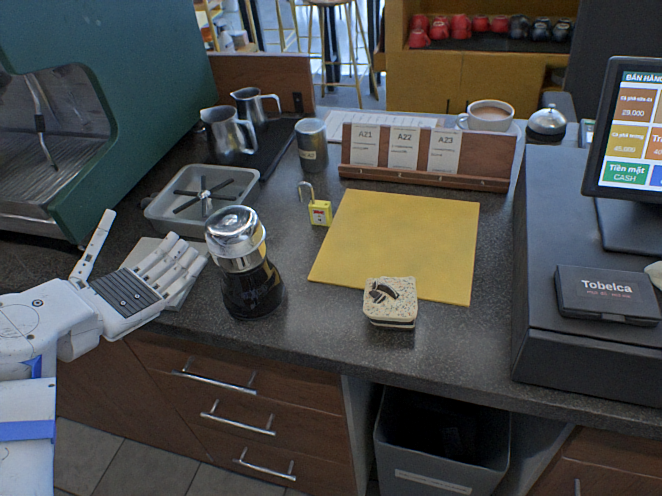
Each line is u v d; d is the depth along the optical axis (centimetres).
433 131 85.5
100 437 153.9
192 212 88.5
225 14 501.6
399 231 79.3
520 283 60.7
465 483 95.8
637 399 52.1
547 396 55.6
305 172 95.9
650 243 56.6
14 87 85.1
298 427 91.3
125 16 78.6
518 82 207.0
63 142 88.2
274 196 90.8
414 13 232.5
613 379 50.8
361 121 108.5
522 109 215.4
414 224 80.3
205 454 127.9
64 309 47.0
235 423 89.0
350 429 89.4
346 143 91.6
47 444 40.1
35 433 39.0
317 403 80.2
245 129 106.1
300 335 65.8
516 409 57.9
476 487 95.8
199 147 107.8
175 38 92.5
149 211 83.8
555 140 95.6
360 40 402.7
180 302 71.7
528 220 62.9
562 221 62.2
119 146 82.1
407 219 81.4
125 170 84.5
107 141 81.3
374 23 288.3
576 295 50.8
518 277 63.3
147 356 88.0
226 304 68.0
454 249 74.9
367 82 337.7
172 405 105.3
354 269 73.7
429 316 66.1
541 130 95.2
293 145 104.4
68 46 68.4
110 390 111.2
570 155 73.2
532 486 83.2
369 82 317.1
